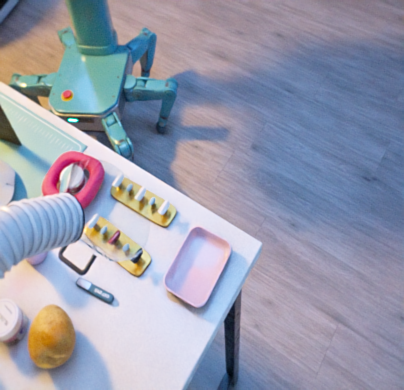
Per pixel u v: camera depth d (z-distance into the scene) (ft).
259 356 4.742
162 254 2.581
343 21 7.312
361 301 4.985
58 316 2.243
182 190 5.827
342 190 5.713
